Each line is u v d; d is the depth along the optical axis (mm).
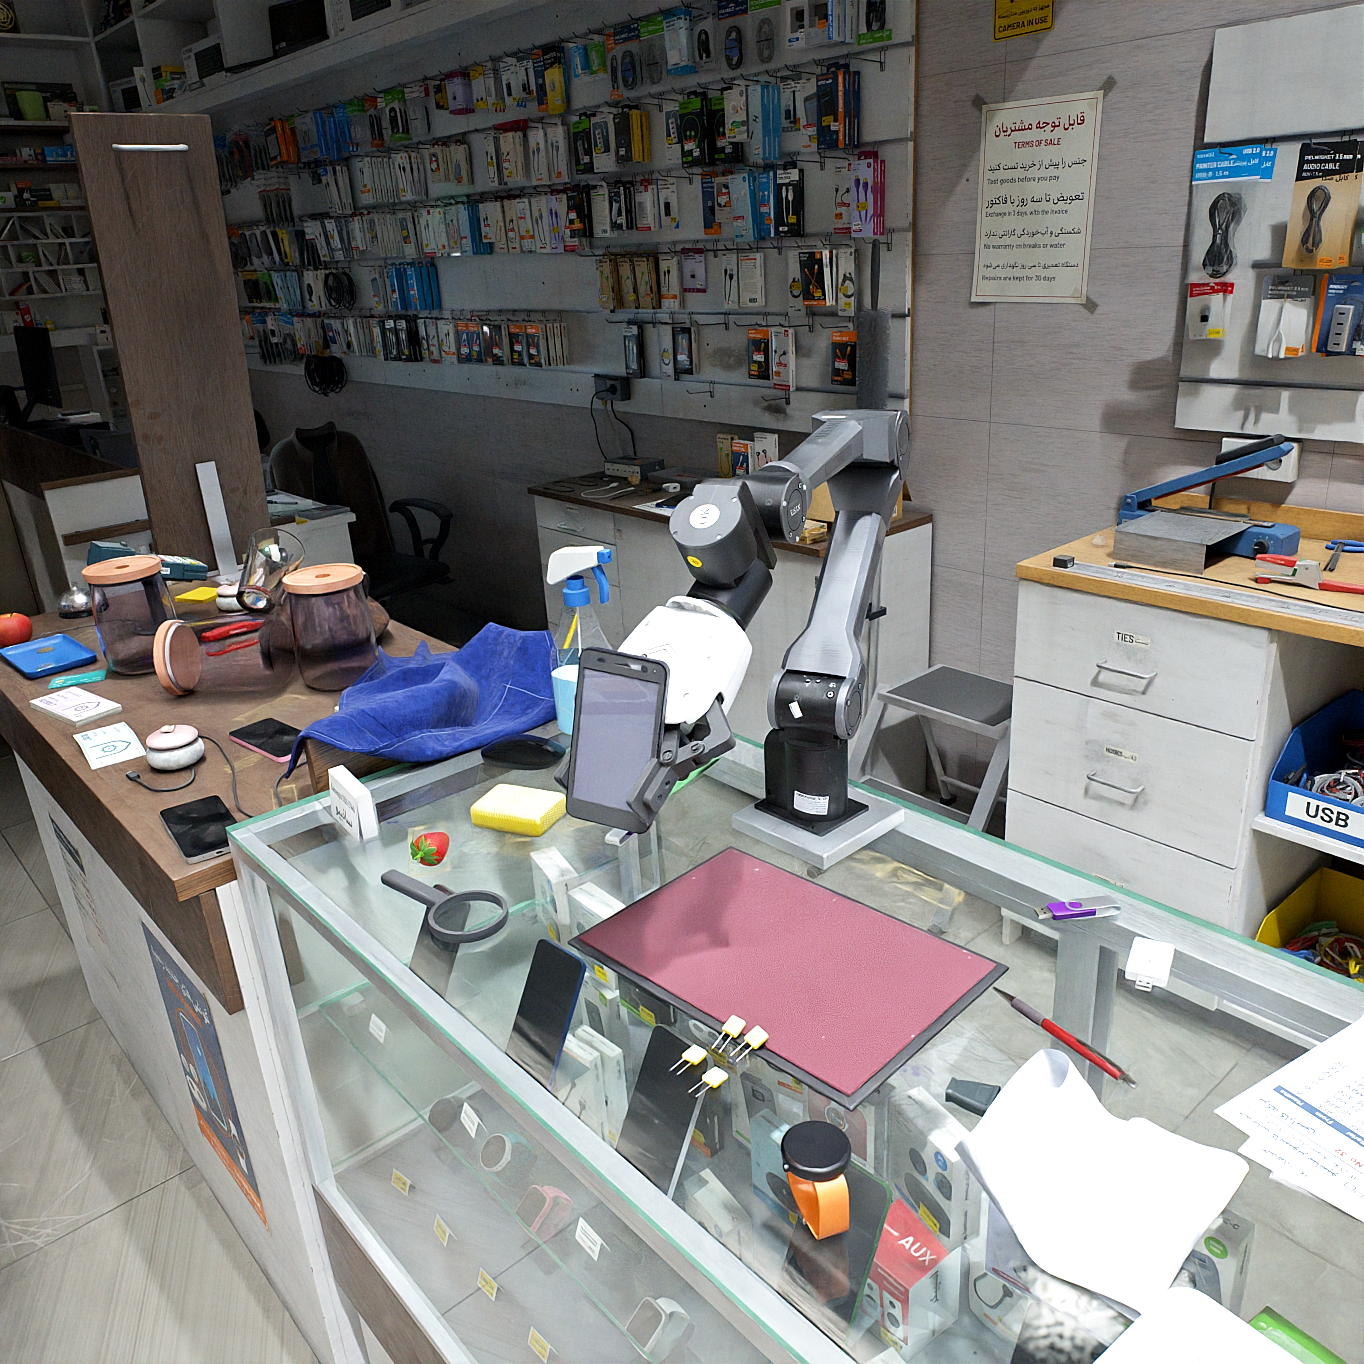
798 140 2903
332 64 3964
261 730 1620
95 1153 2108
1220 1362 592
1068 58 2354
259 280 5413
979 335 2704
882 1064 835
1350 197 1971
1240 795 2005
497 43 3711
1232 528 2126
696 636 859
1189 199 2255
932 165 2667
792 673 1131
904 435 1150
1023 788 2367
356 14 3769
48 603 4723
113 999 2254
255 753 1569
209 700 1770
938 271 2738
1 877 3099
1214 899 2104
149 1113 2199
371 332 4892
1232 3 2098
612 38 3304
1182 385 2342
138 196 2119
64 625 2193
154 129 2095
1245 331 2218
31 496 4351
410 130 4230
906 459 1165
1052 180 2452
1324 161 1963
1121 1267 650
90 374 6054
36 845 3260
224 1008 1356
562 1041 1182
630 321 3573
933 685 2846
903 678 3050
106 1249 1900
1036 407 2645
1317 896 2348
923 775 3233
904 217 2731
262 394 6168
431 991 1009
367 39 3749
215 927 1306
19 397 6042
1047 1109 701
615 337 3692
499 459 4512
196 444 2361
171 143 2122
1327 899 2335
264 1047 1388
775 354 3142
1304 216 2015
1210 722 2007
